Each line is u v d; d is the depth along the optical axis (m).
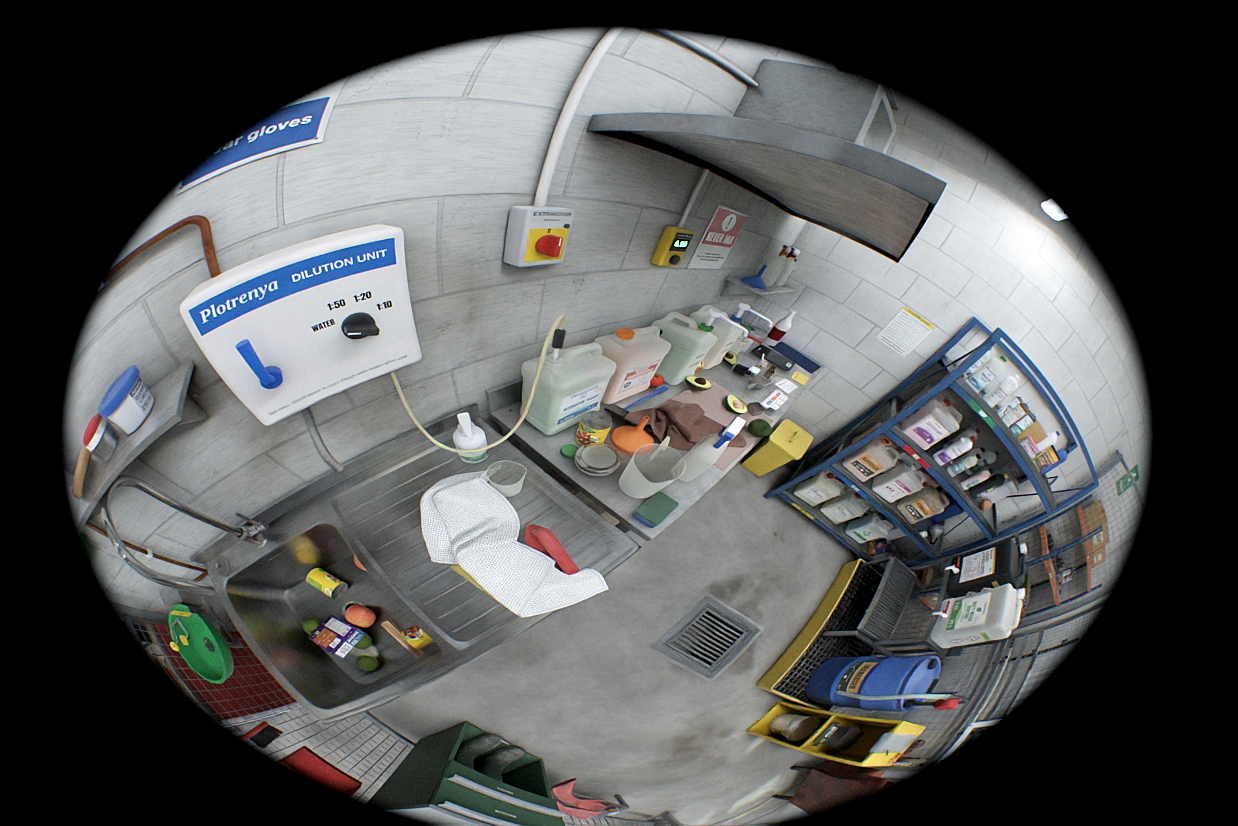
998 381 0.807
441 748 0.391
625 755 0.629
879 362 1.312
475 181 0.275
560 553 0.554
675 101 0.195
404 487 0.652
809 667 0.985
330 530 0.567
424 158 0.187
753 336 1.582
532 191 0.349
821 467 1.480
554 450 0.807
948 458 0.957
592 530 0.684
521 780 0.343
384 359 0.378
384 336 0.346
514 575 0.551
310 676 0.285
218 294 0.119
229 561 0.353
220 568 0.321
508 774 0.402
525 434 0.823
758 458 1.903
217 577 0.303
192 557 0.263
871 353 1.317
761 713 0.853
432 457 0.724
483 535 0.586
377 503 0.607
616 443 0.846
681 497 0.784
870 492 1.328
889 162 0.091
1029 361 0.439
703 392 1.100
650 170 0.406
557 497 0.719
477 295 0.506
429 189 0.248
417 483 0.668
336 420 0.495
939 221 0.527
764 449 1.819
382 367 0.386
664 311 1.040
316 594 0.564
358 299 0.271
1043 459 0.527
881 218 0.333
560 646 1.098
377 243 0.223
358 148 0.109
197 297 0.098
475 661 0.955
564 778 0.445
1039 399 0.615
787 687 0.895
